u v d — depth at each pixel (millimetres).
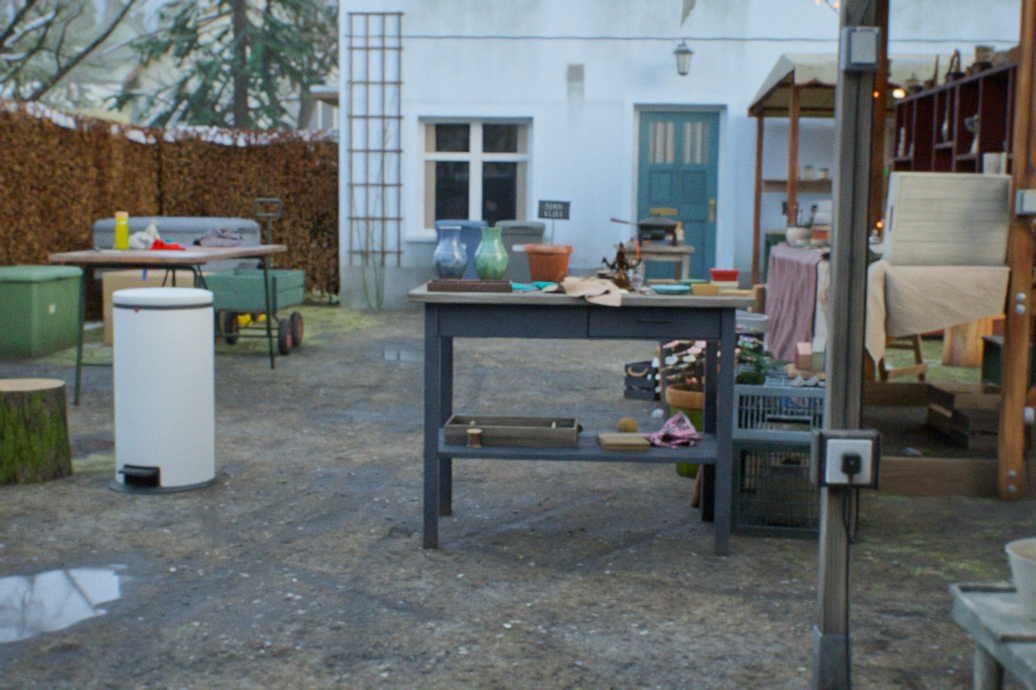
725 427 3903
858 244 2658
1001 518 4482
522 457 3960
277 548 3966
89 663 2955
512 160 13329
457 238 4275
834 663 2742
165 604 3397
